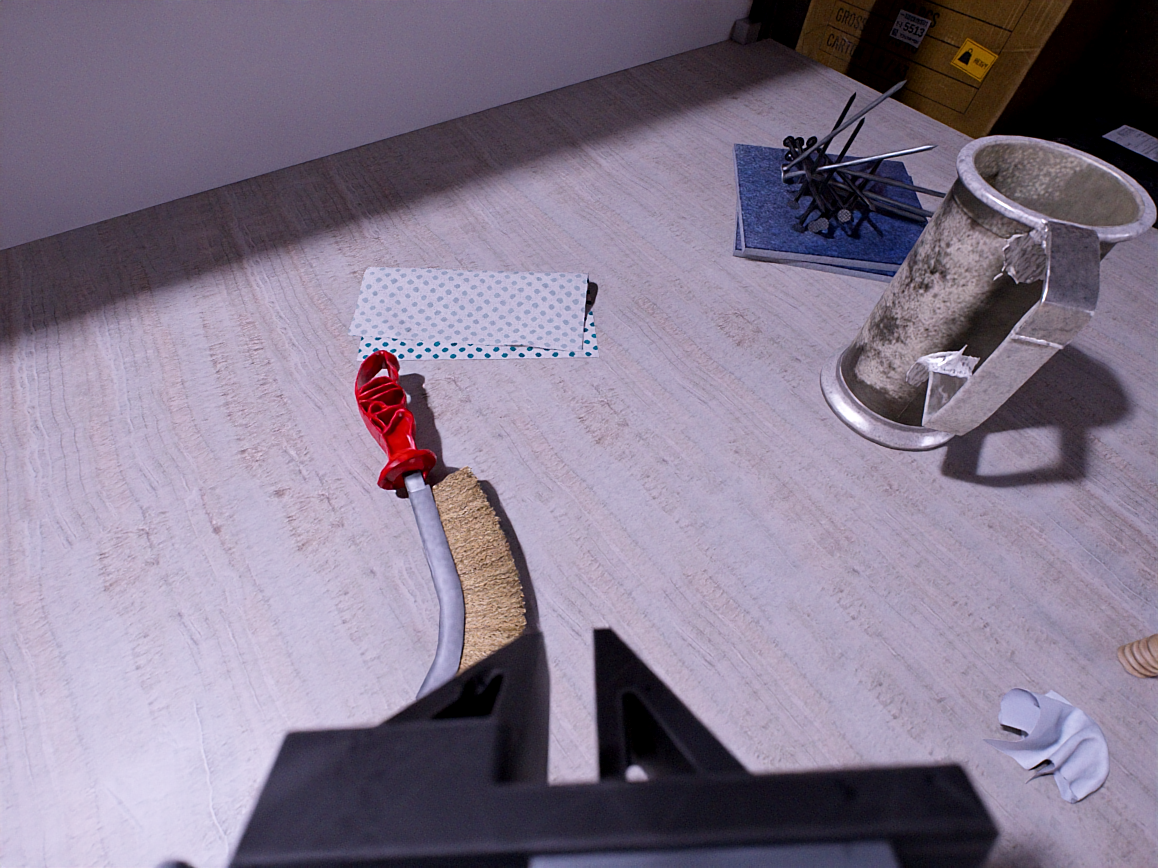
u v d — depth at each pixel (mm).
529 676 104
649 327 522
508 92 739
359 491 410
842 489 432
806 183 585
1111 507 436
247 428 436
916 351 400
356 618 358
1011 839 309
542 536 397
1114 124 996
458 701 98
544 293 523
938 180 695
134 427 431
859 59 1089
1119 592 396
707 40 882
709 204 640
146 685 330
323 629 353
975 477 445
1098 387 508
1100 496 441
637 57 824
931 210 657
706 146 713
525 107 746
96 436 425
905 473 444
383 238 576
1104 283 595
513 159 672
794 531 410
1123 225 308
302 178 628
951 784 67
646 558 392
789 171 631
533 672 105
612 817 67
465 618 347
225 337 488
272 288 525
